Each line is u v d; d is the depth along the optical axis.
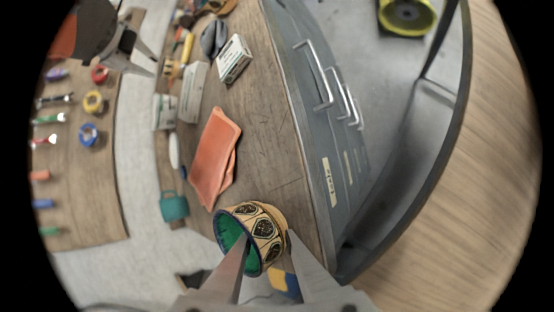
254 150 0.203
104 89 0.283
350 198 0.336
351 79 0.901
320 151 0.244
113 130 0.338
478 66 0.054
